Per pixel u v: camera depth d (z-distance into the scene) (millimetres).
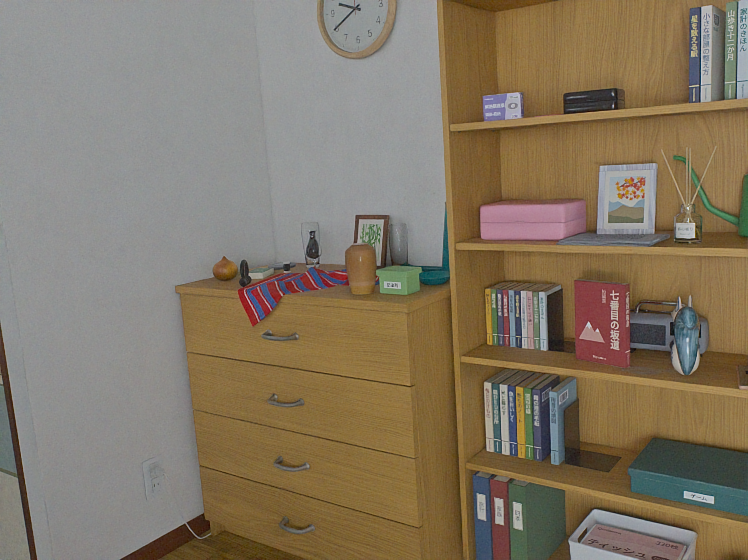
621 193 1739
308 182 2413
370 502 1880
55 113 1879
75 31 1913
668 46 1688
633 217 1723
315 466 1973
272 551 2202
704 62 1494
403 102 2149
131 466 2116
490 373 1992
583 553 1785
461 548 1982
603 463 1836
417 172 2163
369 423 1835
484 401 1971
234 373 2098
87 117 1952
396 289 1813
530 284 1936
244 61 2395
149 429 2161
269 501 2107
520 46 1892
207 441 2223
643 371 1633
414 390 1756
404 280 1794
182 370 2249
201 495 2335
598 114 1547
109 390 2045
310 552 2044
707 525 1829
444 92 1741
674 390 1818
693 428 1807
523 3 1822
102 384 2027
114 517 2078
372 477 1861
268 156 2495
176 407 2237
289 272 2280
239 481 2169
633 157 1777
